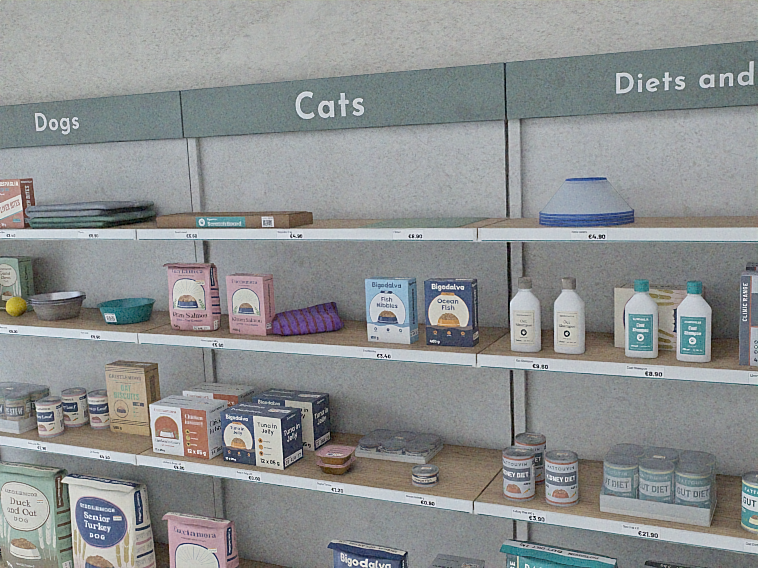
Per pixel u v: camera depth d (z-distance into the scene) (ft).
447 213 7.597
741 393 6.791
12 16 9.525
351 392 8.293
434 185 7.608
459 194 7.523
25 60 9.543
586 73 6.806
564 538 7.603
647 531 6.078
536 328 6.545
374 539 8.439
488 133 7.330
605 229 6.138
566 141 7.064
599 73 6.764
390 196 7.803
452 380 7.825
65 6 9.191
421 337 7.276
